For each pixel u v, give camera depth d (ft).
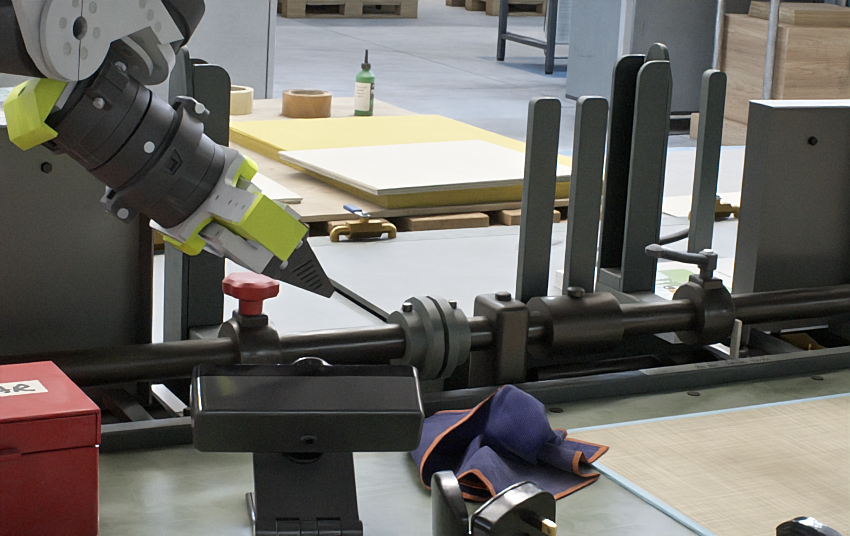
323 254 5.506
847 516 3.506
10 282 3.825
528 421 3.675
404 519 3.401
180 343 3.826
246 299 3.832
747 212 4.687
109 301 3.945
